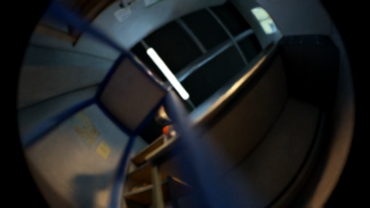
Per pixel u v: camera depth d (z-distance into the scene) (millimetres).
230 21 2853
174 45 2799
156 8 1048
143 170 1119
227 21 2837
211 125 579
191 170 78
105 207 309
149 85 515
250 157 812
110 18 577
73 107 218
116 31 942
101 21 490
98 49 922
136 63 443
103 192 497
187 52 2940
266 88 689
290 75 672
